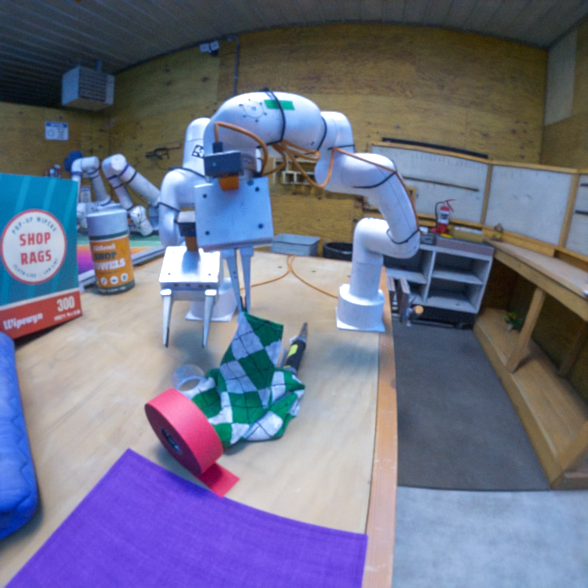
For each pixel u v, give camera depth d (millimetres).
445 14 1680
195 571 184
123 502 238
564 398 1367
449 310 2549
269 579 186
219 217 335
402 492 1064
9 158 1999
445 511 934
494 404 1577
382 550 216
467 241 2351
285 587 179
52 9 1292
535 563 607
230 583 178
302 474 320
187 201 510
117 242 774
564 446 1009
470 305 2579
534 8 1208
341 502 280
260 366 373
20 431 237
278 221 3264
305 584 183
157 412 274
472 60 1961
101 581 149
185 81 2829
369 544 224
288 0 1815
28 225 456
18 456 199
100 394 405
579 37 1187
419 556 754
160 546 201
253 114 288
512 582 569
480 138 2284
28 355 455
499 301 2856
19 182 408
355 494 290
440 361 2105
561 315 1788
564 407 1288
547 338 1951
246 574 189
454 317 2558
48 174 2537
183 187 487
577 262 1606
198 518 243
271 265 1198
